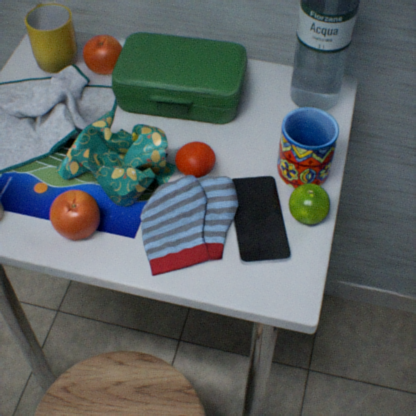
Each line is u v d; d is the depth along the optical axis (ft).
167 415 3.504
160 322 5.475
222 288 2.876
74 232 2.926
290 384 5.143
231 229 3.068
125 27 3.900
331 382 5.151
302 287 2.878
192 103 3.336
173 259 2.922
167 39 3.532
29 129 3.402
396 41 3.496
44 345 5.344
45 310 5.541
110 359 3.694
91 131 3.190
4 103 3.448
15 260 2.978
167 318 5.498
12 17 4.056
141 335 5.402
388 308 5.551
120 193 2.968
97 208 2.978
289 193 3.198
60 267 2.940
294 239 3.033
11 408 5.018
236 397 5.080
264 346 3.399
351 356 5.285
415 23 3.377
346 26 3.086
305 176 3.105
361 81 3.773
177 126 3.473
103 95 3.607
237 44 3.517
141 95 3.379
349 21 3.072
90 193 3.196
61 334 5.405
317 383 5.147
